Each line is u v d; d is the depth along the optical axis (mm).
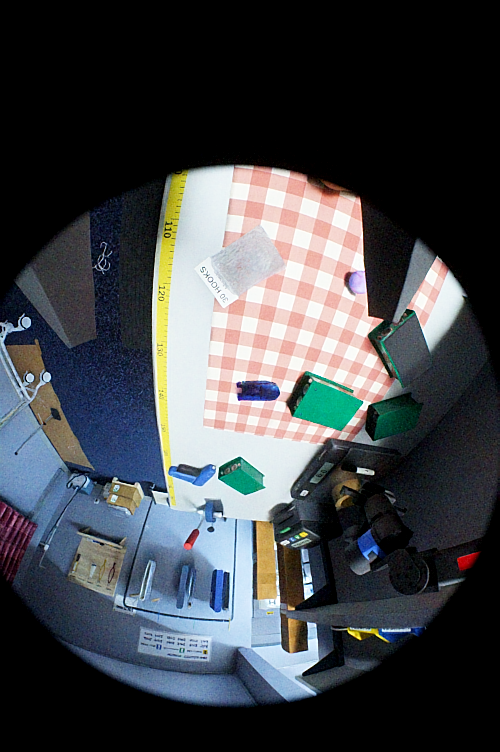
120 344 1069
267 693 621
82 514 2153
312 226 152
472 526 220
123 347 1086
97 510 2278
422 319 209
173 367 323
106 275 739
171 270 206
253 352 299
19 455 1377
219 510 754
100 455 1990
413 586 142
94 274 720
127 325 977
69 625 1088
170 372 330
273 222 155
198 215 150
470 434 273
